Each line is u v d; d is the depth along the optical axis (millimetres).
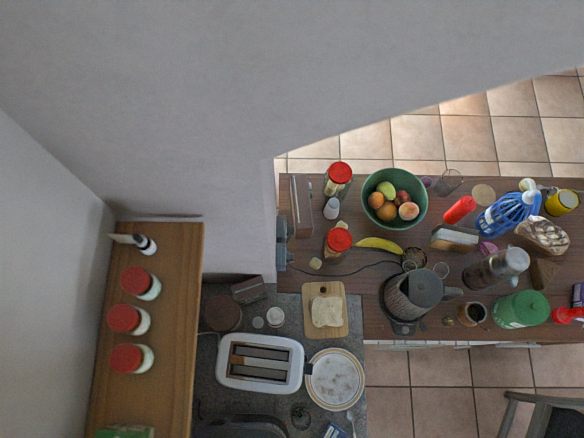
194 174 634
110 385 703
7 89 438
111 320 645
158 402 695
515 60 386
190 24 351
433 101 449
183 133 520
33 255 540
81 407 673
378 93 437
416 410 2191
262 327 1434
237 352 1293
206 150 561
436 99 446
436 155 2677
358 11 335
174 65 400
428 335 1427
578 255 1519
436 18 341
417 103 453
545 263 1440
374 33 358
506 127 2746
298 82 422
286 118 485
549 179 1618
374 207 1496
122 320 645
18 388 510
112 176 644
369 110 467
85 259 683
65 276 621
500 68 397
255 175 634
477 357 2278
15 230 502
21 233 514
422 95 439
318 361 1384
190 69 405
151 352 701
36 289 547
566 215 1569
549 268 1435
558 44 365
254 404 1355
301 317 1445
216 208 773
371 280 1488
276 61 393
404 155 2676
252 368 1278
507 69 398
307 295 1452
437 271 1499
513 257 1209
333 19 344
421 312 1290
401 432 2157
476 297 1469
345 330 1414
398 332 1411
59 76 417
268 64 397
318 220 1560
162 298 751
